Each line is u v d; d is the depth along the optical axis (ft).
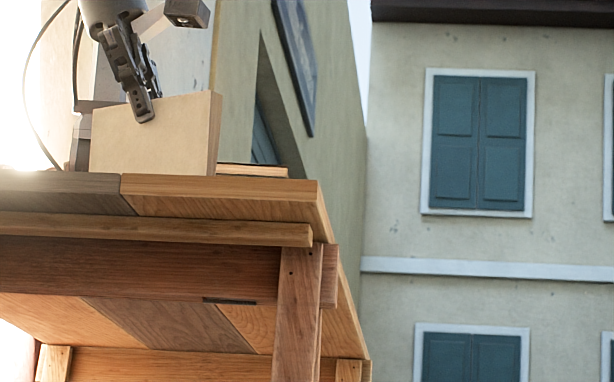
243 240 5.256
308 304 5.325
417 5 51.587
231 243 5.323
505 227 51.132
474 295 50.648
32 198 5.070
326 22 32.590
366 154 52.189
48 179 4.961
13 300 7.421
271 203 4.922
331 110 35.046
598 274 50.258
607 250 50.637
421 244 51.237
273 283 5.450
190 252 5.525
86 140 6.416
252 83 20.366
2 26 8.986
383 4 51.702
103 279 5.487
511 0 51.341
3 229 5.326
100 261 5.522
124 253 5.534
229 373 8.958
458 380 49.693
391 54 53.016
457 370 49.778
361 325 50.726
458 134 51.775
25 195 5.030
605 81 51.927
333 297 5.414
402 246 51.276
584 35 52.581
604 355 49.610
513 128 51.660
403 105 52.513
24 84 6.387
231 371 8.963
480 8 51.376
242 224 5.202
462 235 51.192
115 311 7.577
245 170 5.890
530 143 51.610
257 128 24.238
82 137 6.403
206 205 5.012
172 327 8.035
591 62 52.315
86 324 8.130
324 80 32.650
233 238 5.232
